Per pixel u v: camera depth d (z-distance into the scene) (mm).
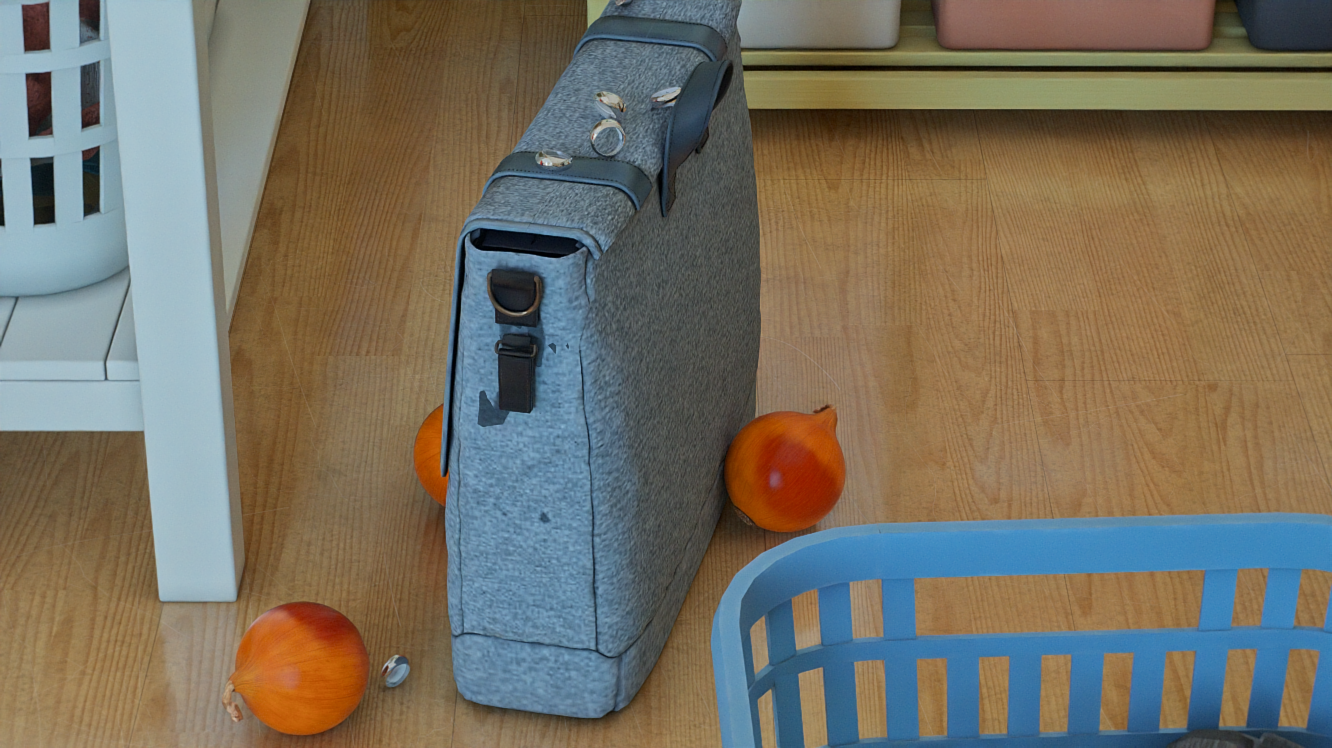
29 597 2081
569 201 1849
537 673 1941
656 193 1938
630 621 1935
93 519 2164
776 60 2670
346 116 2723
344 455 2238
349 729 1956
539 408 1845
